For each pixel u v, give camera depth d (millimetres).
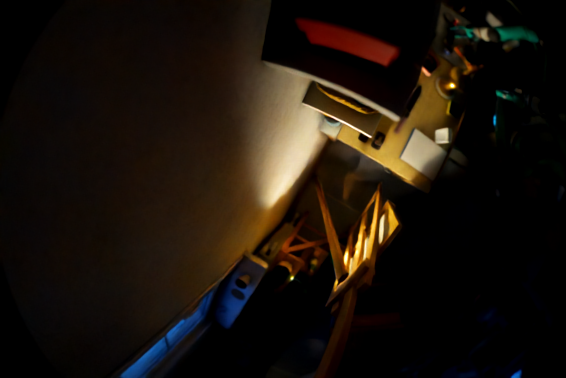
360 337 831
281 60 230
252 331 1497
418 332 1189
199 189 295
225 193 395
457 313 884
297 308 2138
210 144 260
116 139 114
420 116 711
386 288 1236
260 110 335
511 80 628
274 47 227
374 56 158
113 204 138
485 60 629
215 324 1440
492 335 388
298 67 226
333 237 702
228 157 329
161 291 304
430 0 113
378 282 1470
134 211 174
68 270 79
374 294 1278
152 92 125
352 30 124
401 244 1578
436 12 121
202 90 183
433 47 565
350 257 865
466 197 1257
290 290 2094
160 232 241
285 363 2655
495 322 1015
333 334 312
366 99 211
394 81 191
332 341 286
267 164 543
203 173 283
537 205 427
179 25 97
